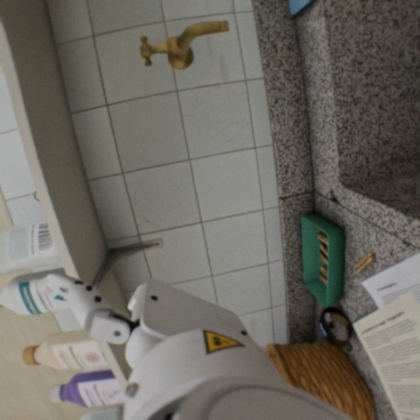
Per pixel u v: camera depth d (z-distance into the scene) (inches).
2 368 28.16
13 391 29.46
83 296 5.85
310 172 24.27
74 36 19.45
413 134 19.62
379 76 18.00
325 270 24.23
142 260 26.09
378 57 17.55
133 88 21.43
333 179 20.96
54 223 15.99
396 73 18.01
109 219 24.47
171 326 5.60
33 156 14.64
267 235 27.01
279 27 20.15
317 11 16.91
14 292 19.91
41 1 17.31
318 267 26.31
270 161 24.80
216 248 26.71
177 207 24.97
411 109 18.97
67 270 17.02
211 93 22.38
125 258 23.87
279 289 29.22
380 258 16.59
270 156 24.66
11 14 13.19
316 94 20.44
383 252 16.19
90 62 20.29
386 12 16.58
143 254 25.91
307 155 23.75
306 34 19.25
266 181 25.32
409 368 14.56
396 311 15.36
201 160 23.99
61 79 19.82
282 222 25.50
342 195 20.09
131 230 25.06
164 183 24.16
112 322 5.35
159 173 23.84
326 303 22.22
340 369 21.55
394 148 19.85
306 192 24.89
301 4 18.32
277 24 20.06
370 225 17.18
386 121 19.11
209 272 27.43
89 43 19.81
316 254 25.93
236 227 26.32
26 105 13.95
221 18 20.54
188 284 27.54
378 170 20.23
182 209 25.09
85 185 22.21
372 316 17.89
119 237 25.11
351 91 18.21
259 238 26.99
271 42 20.47
